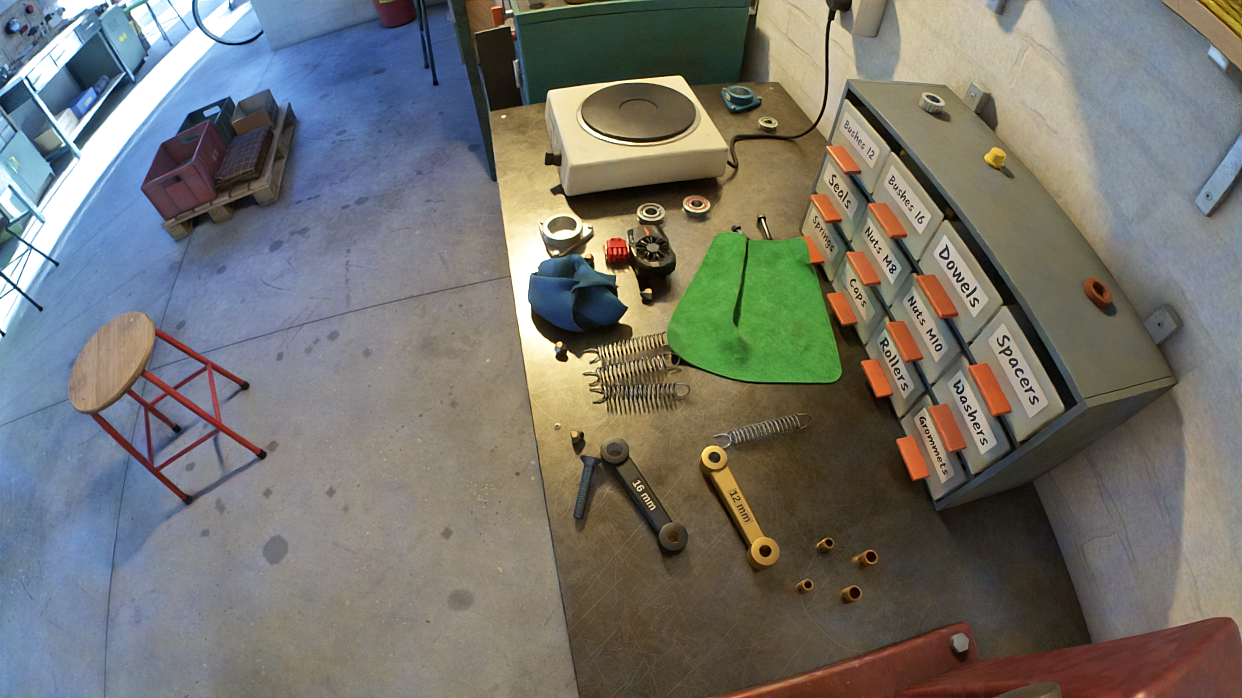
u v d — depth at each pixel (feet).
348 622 4.278
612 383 1.996
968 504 1.707
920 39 1.664
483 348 5.399
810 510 1.743
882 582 1.619
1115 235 1.136
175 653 4.172
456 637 4.196
